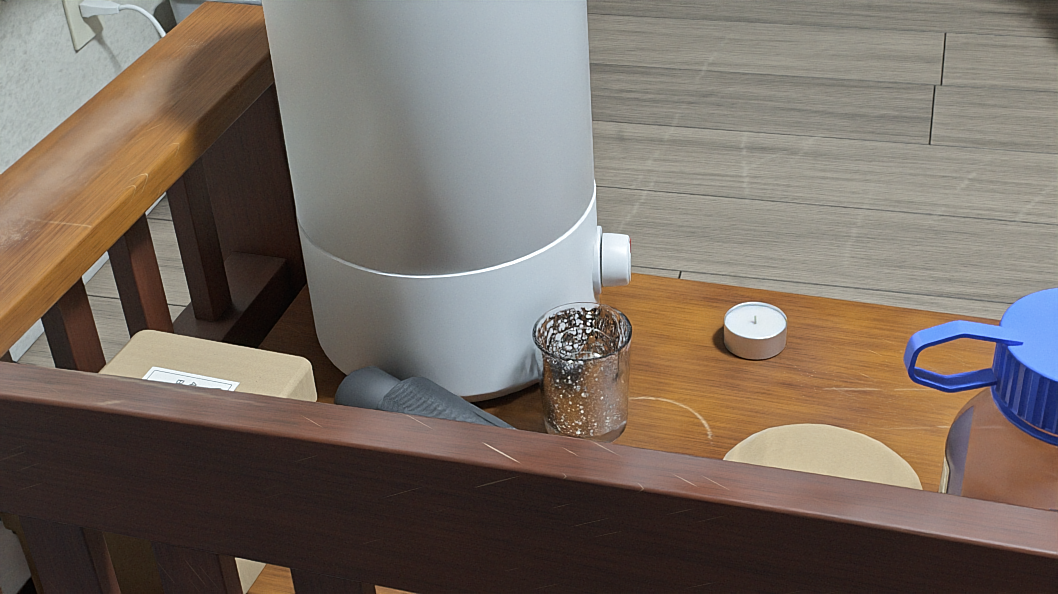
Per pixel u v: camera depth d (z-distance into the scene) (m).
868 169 1.945
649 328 0.922
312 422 0.550
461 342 0.830
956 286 1.714
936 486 0.790
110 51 1.844
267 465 0.558
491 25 0.729
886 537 0.483
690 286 0.957
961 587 0.486
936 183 1.905
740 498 0.497
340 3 0.721
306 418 0.553
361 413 0.552
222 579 0.616
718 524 0.503
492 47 0.736
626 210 1.895
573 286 0.854
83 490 0.602
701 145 2.024
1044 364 0.526
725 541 0.507
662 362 0.893
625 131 2.069
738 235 1.831
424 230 0.787
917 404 0.847
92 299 1.795
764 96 2.132
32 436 0.592
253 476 0.565
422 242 0.791
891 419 0.837
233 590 0.626
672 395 0.866
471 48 0.732
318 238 0.829
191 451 0.567
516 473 0.520
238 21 0.929
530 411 0.861
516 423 0.853
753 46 2.269
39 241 0.723
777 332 0.886
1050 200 1.856
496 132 0.763
